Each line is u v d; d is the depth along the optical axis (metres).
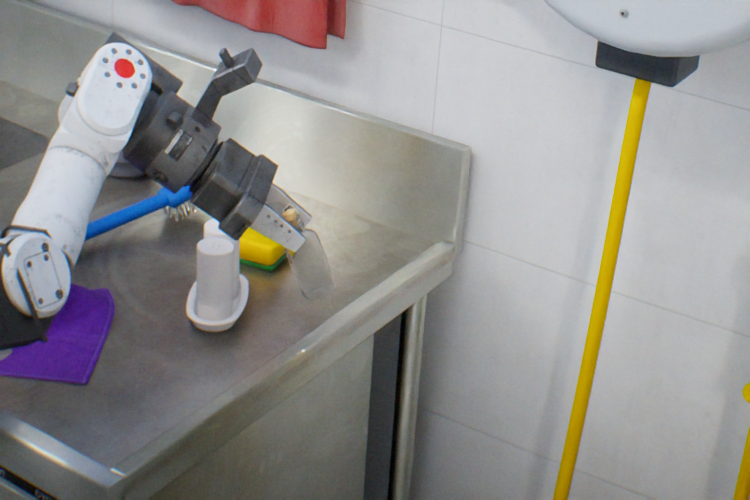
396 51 1.898
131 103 1.371
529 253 1.865
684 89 1.698
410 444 1.937
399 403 1.914
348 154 1.939
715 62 1.670
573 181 1.806
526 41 1.793
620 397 1.846
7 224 1.810
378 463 2.095
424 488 2.061
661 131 1.726
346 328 1.662
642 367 1.818
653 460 1.843
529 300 1.883
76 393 1.464
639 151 1.748
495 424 1.963
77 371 1.503
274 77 2.016
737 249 1.710
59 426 1.402
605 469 1.886
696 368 1.777
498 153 1.853
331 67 1.960
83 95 1.344
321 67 1.968
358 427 1.860
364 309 1.693
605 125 1.764
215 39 2.057
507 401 1.942
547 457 1.931
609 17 1.498
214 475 1.561
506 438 1.959
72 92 1.363
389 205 1.923
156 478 1.370
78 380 1.487
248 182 1.435
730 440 1.776
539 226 1.847
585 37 1.749
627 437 1.855
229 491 1.598
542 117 1.807
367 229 1.918
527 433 1.938
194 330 1.620
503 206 1.869
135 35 2.139
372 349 1.844
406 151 1.887
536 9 1.775
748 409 1.753
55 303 1.210
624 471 1.871
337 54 1.949
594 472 1.896
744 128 1.670
